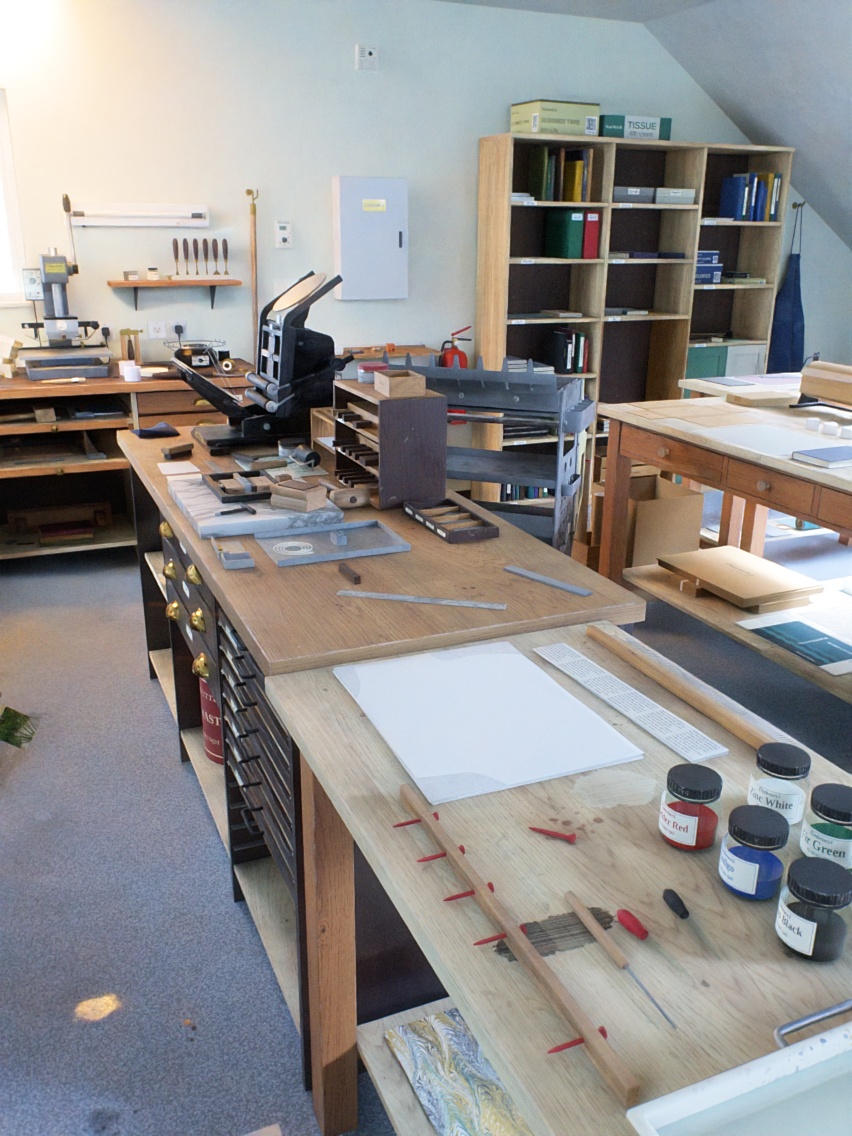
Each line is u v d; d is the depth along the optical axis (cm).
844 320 640.6
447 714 138.0
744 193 544.3
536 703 141.5
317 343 289.4
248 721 193.9
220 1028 195.0
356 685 146.4
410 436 227.9
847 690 292.6
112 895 233.2
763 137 558.4
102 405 445.9
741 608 355.0
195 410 431.1
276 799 177.8
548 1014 86.3
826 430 324.8
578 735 132.6
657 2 473.1
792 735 310.9
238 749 205.6
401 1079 159.6
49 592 423.2
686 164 535.0
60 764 289.2
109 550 478.3
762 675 352.5
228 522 209.9
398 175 494.6
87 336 437.3
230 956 214.2
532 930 96.5
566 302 553.6
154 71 436.7
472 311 533.7
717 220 540.5
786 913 92.9
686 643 379.0
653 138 508.4
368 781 122.1
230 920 225.3
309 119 469.2
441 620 167.0
